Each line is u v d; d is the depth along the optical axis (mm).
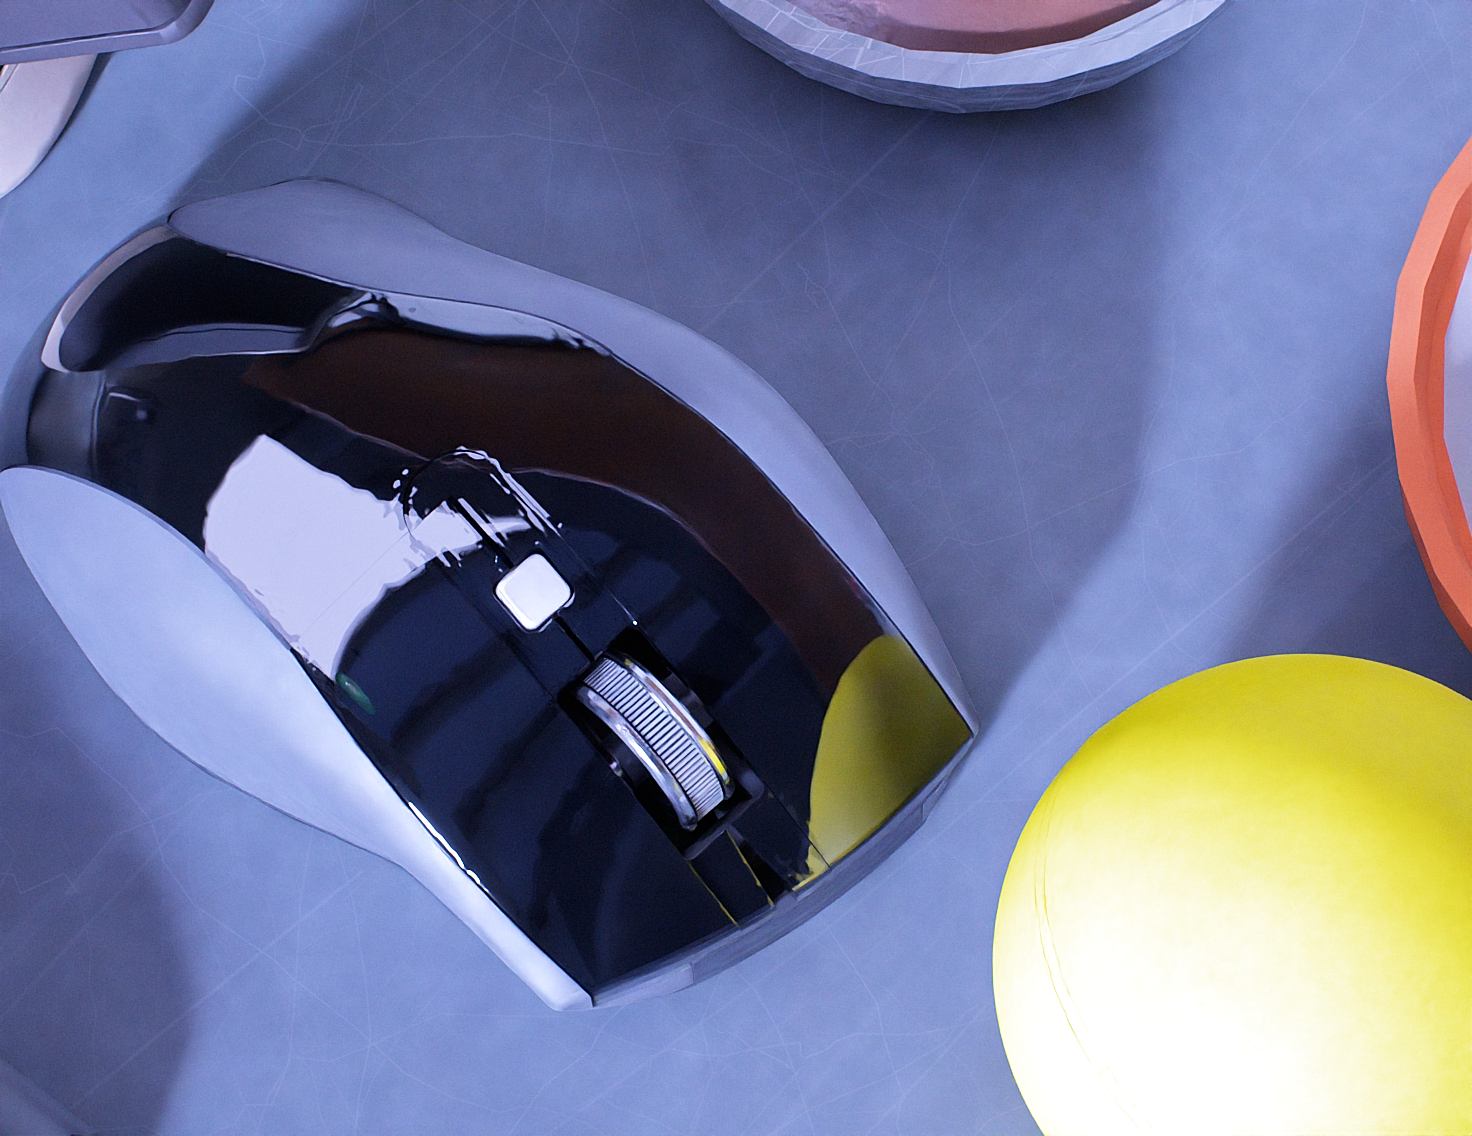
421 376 434
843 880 446
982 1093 446
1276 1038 385
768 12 463
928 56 465
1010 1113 445
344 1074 447
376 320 437
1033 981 403
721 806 450
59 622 466
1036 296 478
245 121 487
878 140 485
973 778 458
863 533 435
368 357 435
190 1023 450
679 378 433
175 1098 447
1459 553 436
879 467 471
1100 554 467
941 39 465
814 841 436
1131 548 467
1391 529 468
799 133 486
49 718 462
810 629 433
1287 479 470
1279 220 481
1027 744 459
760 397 434
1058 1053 400
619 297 442
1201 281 479
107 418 439
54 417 443
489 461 431
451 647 429
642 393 432
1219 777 394
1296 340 476
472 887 432
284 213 453
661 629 430
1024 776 458
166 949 452
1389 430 472
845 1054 447
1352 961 384
